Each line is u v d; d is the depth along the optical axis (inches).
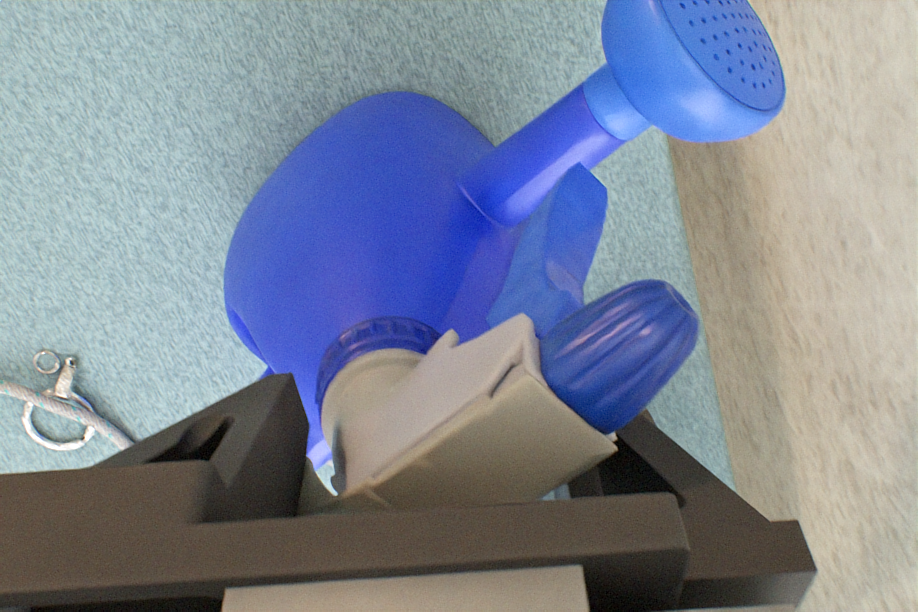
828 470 16.14
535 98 13.00
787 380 16.81
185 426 4.88
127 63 12.17
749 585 4.36
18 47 11.94
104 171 12.60
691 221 19.68
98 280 13.09
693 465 4.82
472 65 12.74
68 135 12.38
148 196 12.78
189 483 3.78
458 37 12.59
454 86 12.80
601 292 14.12
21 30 11.88
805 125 12.95
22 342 13.25
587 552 3.39
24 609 3.66
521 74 12.86
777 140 14.04
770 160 14.54
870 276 12.40
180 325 13.46
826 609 18.61
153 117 12.44
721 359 20.60
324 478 14.60
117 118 12.39
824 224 13.32
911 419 12.49
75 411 13.34
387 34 12.46
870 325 12.84
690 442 15.23
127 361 13.54
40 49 11.98
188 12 12.05
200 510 3.71
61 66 12.08
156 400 13.80
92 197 12.69
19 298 13.03
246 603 3.44
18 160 12.41
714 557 4.37
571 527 3.48
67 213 12.72
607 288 14.11
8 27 11.84
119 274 13.10
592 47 12.86
